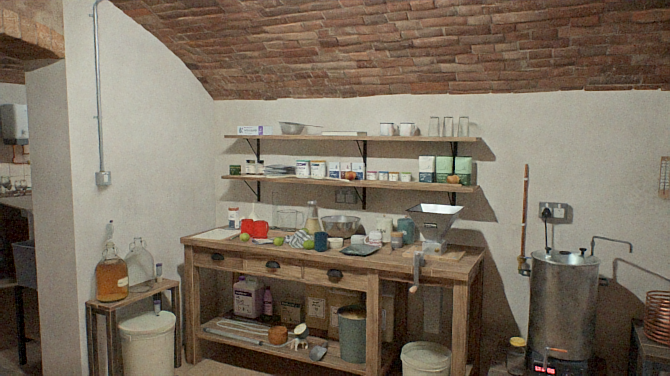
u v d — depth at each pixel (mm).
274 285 3555
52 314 2788
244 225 3095
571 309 2321
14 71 5043
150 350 2775
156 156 3147
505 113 2777
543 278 2383
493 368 2541
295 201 3413
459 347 2427
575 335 2333
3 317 3981
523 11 2246
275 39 2857
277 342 3000
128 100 2922
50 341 2820
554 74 2567
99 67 2701
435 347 2875
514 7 2228
